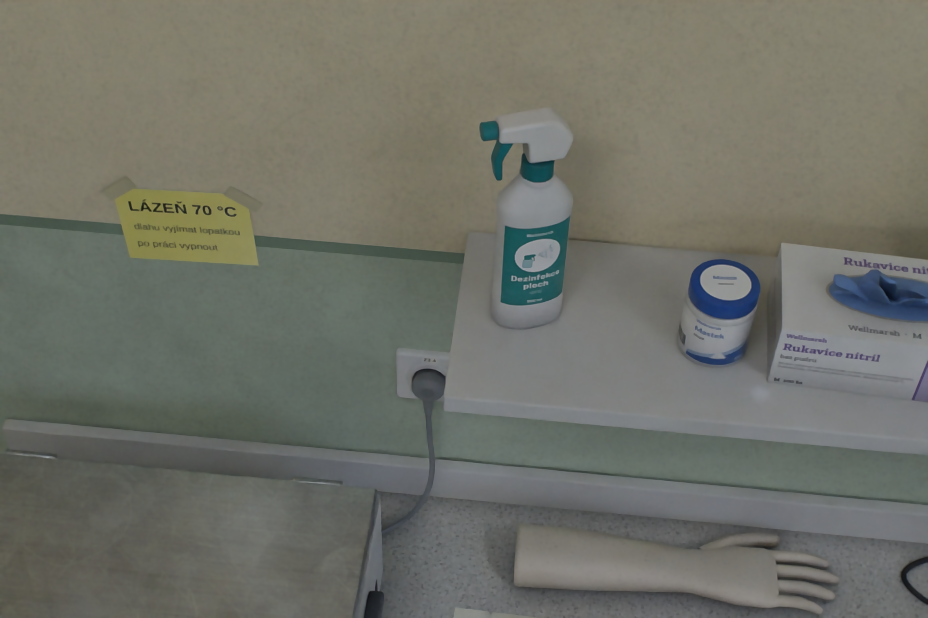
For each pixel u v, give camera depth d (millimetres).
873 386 1285
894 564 1711
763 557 1677
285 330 1597
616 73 1285
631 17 1238
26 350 1674
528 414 1289
